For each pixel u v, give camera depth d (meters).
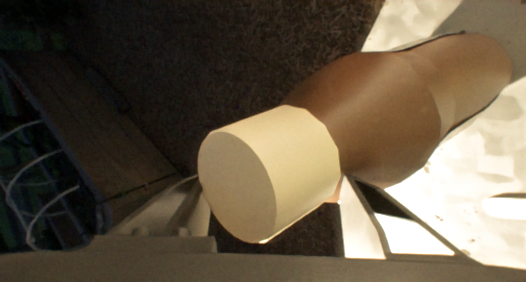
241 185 0.091
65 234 4.039
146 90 2.498
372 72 0.112
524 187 0.243
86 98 2.898
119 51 2.635
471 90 0.147
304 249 1.711
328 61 1.278
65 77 3.065
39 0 2.657
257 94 1.624
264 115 0.101
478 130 0.251
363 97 0.111
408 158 0.113
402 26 0.267
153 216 0.102
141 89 2.555
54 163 3.158
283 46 1.417
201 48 1.846
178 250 0.054
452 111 0.129
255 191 0.087
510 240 0.259
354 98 0.111
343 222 0.118
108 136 2.581
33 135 3.563
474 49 0.168
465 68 0.149
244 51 1.601
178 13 1.905
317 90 0.122
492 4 0.225
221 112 1.889
